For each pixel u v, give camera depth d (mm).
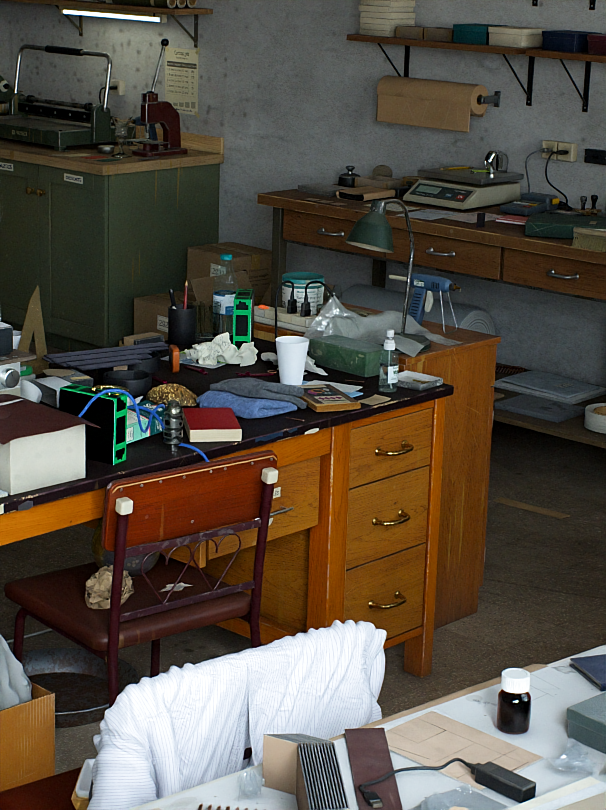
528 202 6430
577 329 6675
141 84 8067
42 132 7735
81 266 7551
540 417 6115
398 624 4411
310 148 7434
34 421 3487
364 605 4295
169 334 4661
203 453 3725
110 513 3462
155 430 3789
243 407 3972
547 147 6584
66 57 8386
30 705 3611
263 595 4386
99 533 3825
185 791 2274
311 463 4074
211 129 7812
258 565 3744
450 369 4652
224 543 3912
